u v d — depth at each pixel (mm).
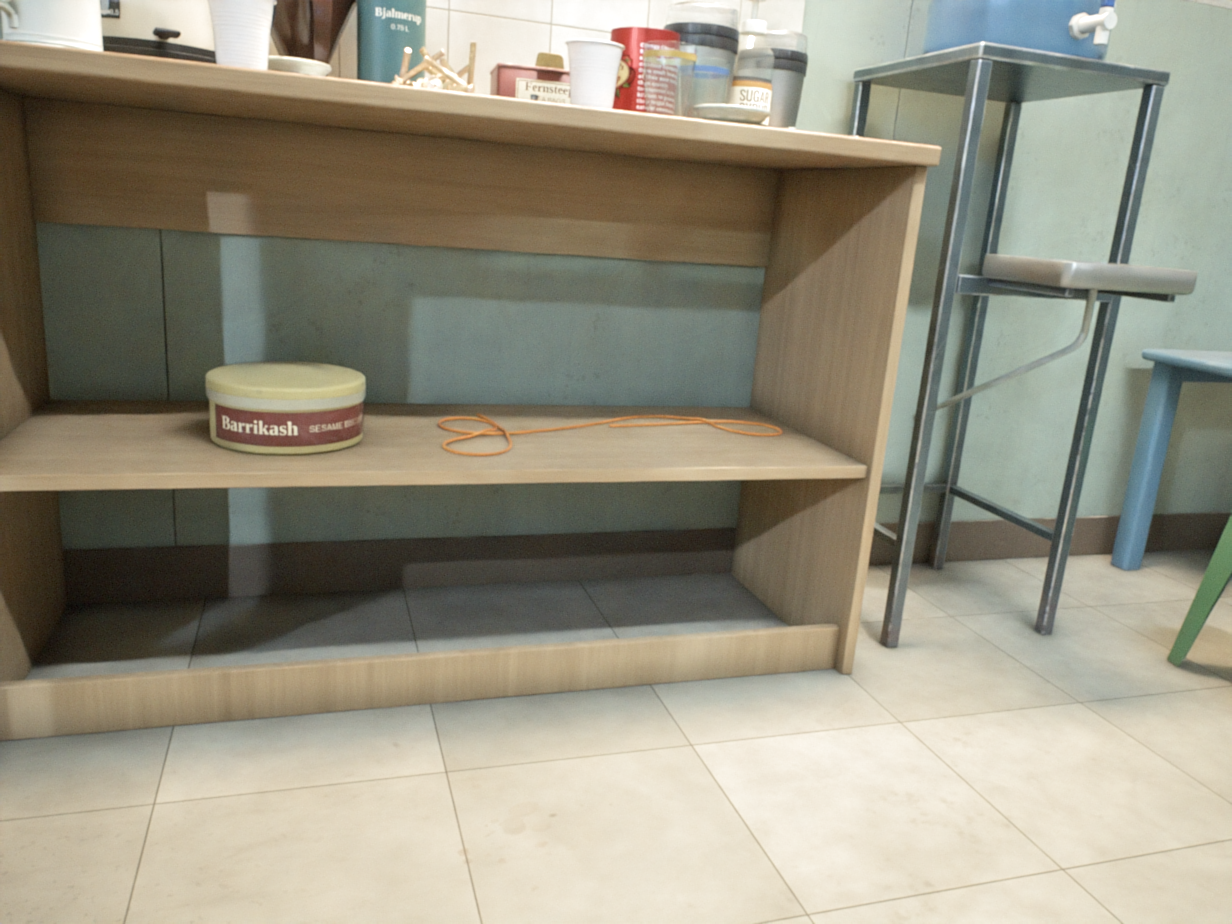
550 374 1559
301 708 1171
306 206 1359
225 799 1003
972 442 1856
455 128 1192
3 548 1126
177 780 1029
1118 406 1945
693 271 1587
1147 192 1825
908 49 1598
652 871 944
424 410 1446
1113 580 1881
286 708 1165
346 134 1350
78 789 1001
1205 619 1505
